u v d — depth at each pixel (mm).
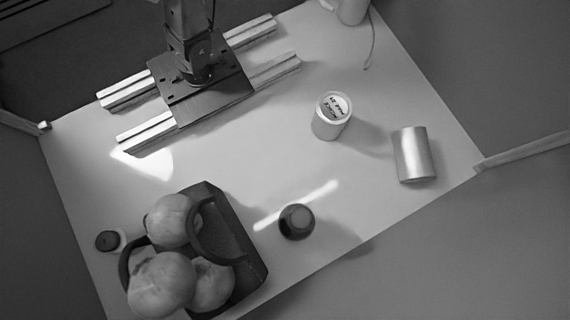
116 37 1564
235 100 653
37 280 484
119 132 681
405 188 658
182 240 392
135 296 301
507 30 487
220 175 660
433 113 700
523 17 456
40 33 1543
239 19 1598
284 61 689
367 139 684
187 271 325
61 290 519
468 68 594
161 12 1603
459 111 675
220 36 689
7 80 1500
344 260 560
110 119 688
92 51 1544
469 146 682
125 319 591
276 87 711
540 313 155
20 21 1442
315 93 709
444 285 243
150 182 655
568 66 433
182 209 389
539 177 382
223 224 454
